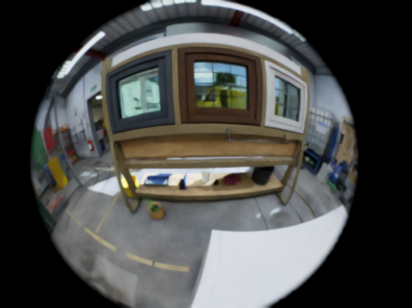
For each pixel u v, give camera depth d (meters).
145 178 1.251
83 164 2.074
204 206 1.087
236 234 0.182
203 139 0.776
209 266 0.122
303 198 0.841
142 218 0.918
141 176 1.606
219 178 1.211
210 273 0.107
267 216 0.829
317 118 0.907
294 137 0.635
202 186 1.109
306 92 0.376
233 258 0.130
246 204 1.041
